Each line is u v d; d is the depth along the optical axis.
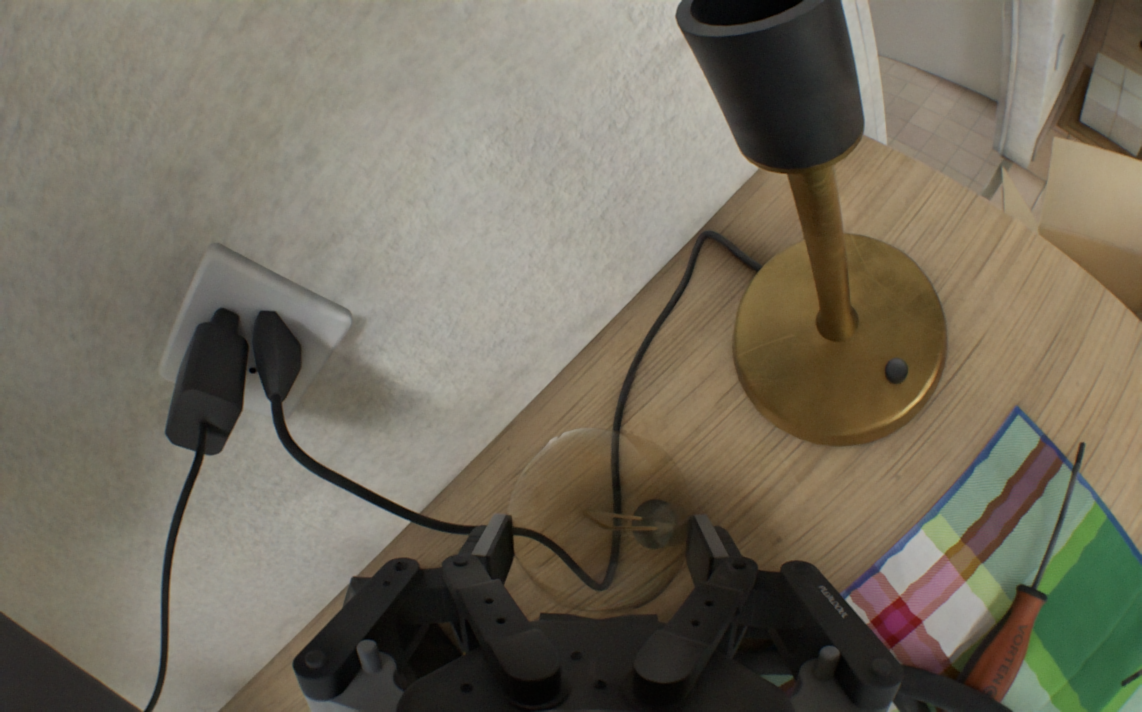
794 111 0.081
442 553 0.332
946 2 0.725
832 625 0.082
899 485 0.173
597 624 0.097
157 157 0.122
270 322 0.179
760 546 0.204
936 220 0.198
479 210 0.219
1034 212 0.724
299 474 0.272
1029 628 0.093
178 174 0.132
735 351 0.239
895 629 0.145
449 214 0.212
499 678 0.075
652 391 0.278
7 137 0.068
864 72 0.264
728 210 0.293
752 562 0.119
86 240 0.119
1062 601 0.094
